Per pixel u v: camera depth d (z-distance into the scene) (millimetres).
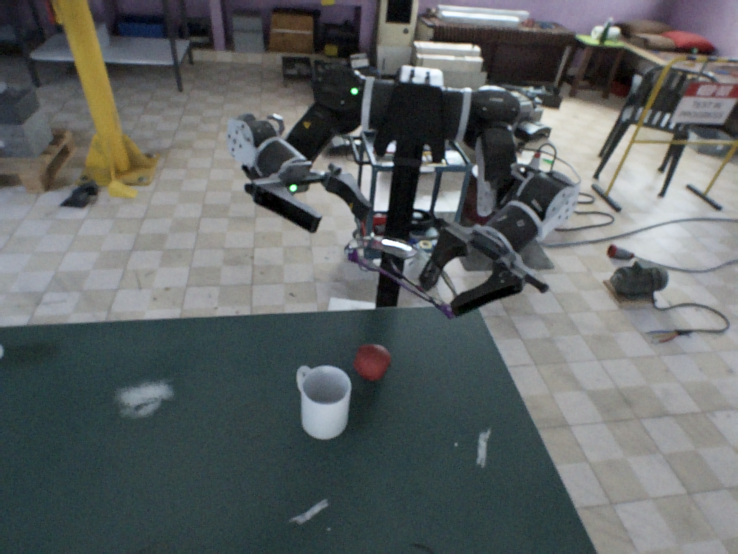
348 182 662
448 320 1021
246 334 940
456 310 552
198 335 927
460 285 2391
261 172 651
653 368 2063
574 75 5146
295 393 842
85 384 818
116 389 816
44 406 779
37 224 2477
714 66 4360
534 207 591
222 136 3499
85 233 2454
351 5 5174
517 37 4712
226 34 5017
